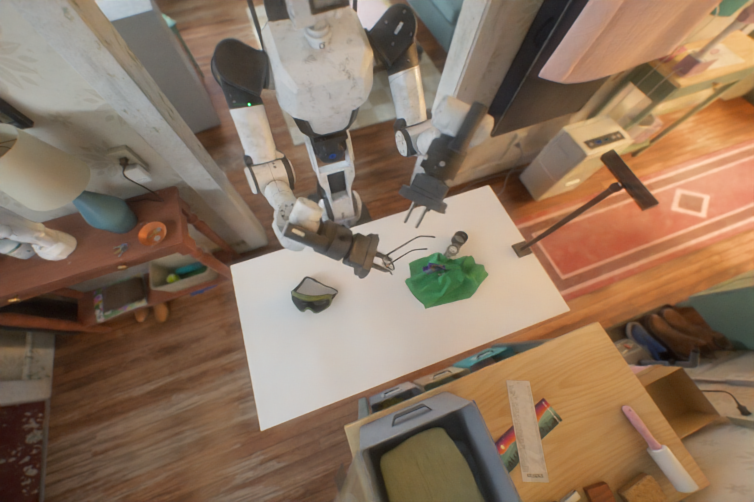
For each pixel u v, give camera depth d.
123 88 0.795
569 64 0.981
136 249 1.061
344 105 0.765
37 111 0.789
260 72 0.652
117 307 1.540
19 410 1.430
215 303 1.780
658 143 2.272
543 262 1.868
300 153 2.256
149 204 1.140
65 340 1.697
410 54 0.711
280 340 0.958
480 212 1.151
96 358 1.655
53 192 0.789
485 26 1.012
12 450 1.352
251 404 1.555
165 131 0.952
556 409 0.878
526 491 0.799
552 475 0.813
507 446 0.836
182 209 1.213
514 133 1.775
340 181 1.204
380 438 0.668
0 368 1.412
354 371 0.918
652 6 0.888
